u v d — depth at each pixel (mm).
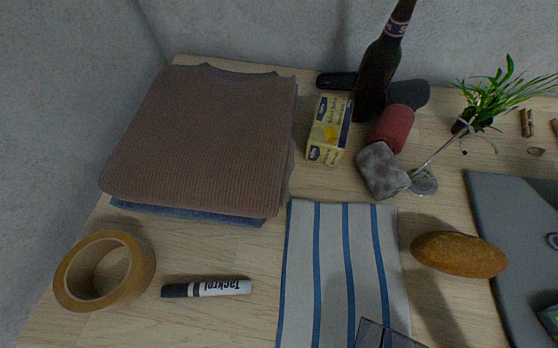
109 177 341
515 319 340
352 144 475
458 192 435
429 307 354
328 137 402
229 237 391
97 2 410
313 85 543
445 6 417
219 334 333
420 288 364
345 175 445
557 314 329
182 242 386
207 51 567
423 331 341
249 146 363
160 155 349
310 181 438
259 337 333
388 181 376
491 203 414
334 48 510
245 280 351
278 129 392
